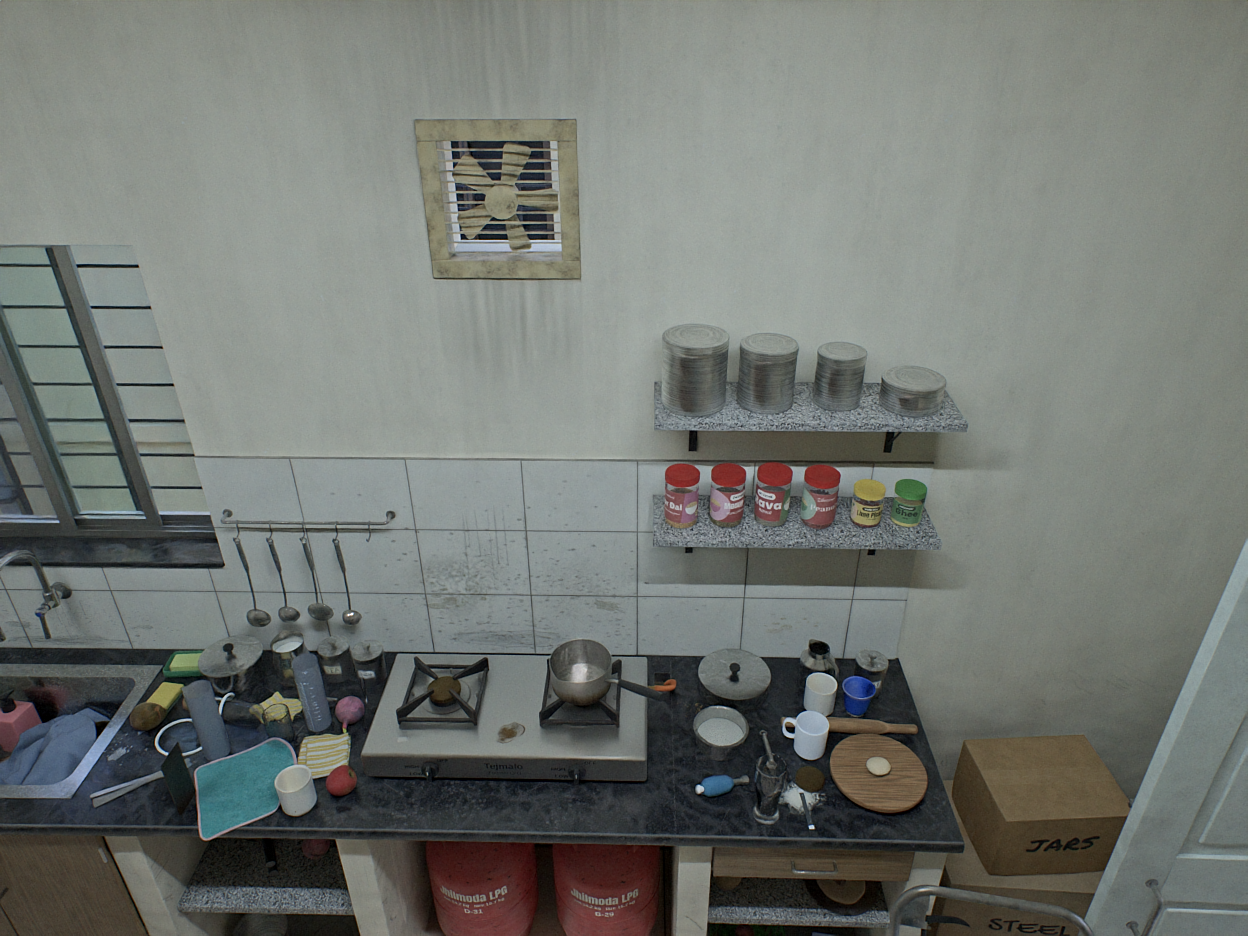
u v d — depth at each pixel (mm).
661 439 2209
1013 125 1811
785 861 2104
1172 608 2428
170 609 2530
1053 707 2630
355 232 1966
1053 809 2361
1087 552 2343
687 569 2401
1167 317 2009
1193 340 2035
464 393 2161
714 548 2363
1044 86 1773
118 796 2151
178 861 2353
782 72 1774
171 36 1777
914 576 2401
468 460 2247
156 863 2248
